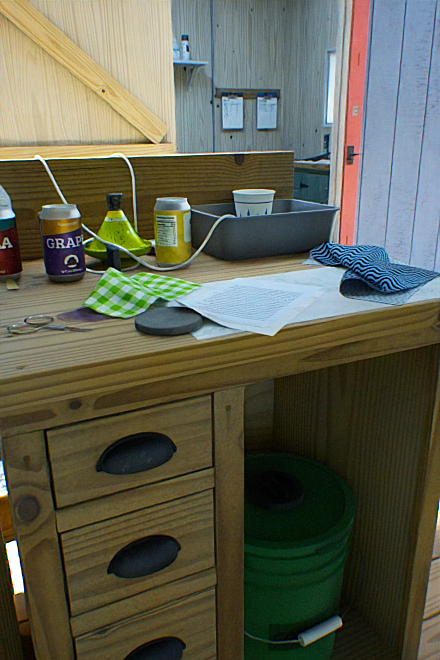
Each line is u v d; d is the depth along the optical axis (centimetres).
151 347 63.8
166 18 226.2
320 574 100.7
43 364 59.4
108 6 213.5
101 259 100.1
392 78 288.8
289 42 532.1
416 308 78.4
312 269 98.5
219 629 85.2
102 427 66.1
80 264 92.6
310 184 446.1
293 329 70.2
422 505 97.8
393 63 286.3
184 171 117.8
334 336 73.5
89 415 64.9
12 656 125.7
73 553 69.7
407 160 309.0
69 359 60.7
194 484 74.7
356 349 79.9
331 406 123.5
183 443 71.9
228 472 76.6
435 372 89.8
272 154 125.4
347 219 301.3
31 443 62.9
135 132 232.8
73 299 82.8
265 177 126.4
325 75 490.8
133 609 76.7
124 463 66.3
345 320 73.4
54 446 64.2
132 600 76.1
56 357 61.3
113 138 228.8
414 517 100.0
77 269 92.2
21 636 134.6
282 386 142.5
